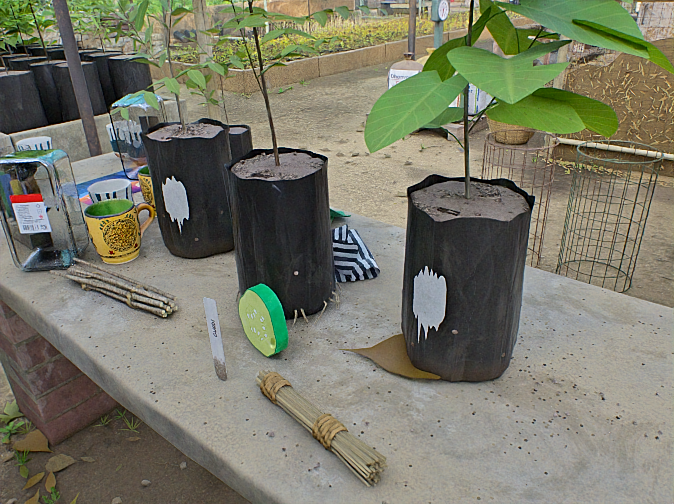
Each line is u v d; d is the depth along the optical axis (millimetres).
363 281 889
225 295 866
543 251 2302
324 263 775
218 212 953
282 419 620
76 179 1401
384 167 3353
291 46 509
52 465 1360
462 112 618
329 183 3121
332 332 766
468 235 566
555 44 482
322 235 755
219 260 974
